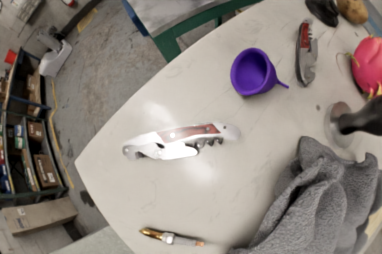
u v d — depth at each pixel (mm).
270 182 125
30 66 1545
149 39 1385
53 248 564
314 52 121
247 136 138
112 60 1430
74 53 1661
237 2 224
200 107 151
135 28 1467
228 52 157
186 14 206
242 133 139
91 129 1319
